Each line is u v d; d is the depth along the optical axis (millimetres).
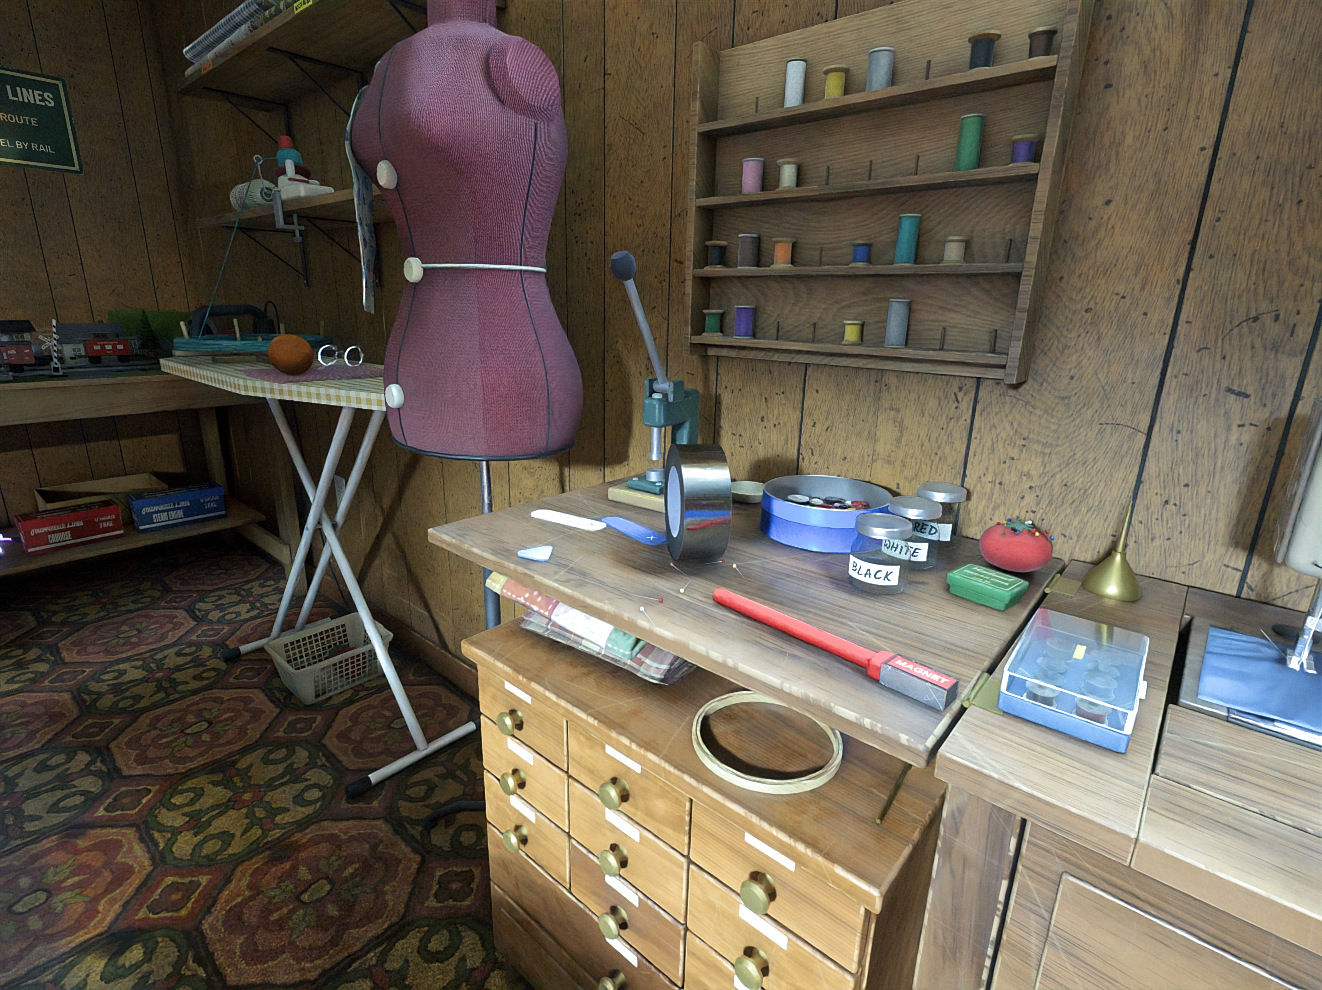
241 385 1320
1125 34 637
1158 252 652
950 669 506
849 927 534
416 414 923
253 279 2219
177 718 1634
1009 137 704
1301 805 370
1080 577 681
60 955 1046
